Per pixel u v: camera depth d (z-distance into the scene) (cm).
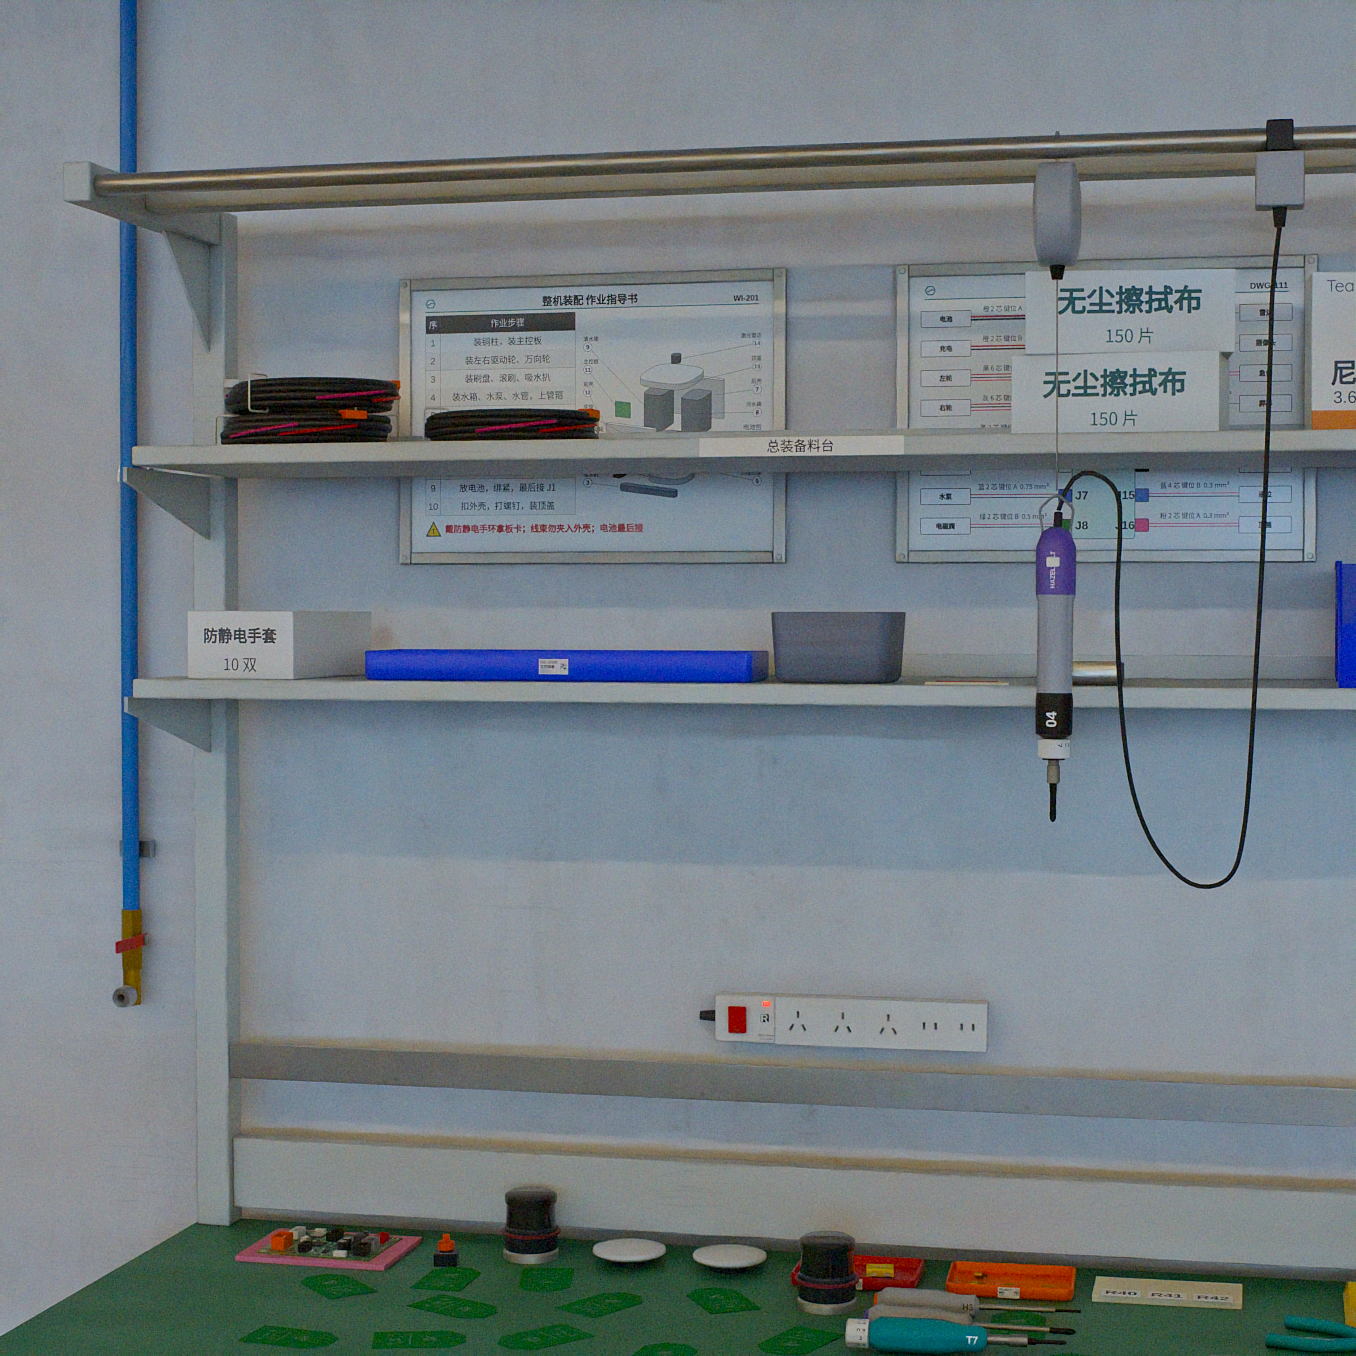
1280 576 265.5
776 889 278.6
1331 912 265.4
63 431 296.0
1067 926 271.6
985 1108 265.1
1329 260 263.5
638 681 249.1
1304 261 263.4
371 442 251.9
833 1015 274.5
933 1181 267.1
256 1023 292.7
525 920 285.1
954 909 274.2
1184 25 266.1
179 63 291.4
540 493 282.8
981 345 271.4
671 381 279.1
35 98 295.6
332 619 264.7
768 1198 271.2
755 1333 242.8
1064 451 236.6
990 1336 234.6
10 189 296.6
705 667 247.4
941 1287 259.2
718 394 278.0
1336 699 231.7
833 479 275.8
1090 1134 271.7
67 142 294.8
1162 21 266.6
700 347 278.3
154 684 257.7
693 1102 281.3
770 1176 271.0
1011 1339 234.1
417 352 285.6
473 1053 277.6
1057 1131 272.4
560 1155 276.3
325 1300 253.9
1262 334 264.8
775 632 246.7
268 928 292.0
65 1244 299.0
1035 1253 273.3
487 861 285.9
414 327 285.6
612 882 282.7
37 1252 299.8
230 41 289.9
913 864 275.1
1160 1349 237.1
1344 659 233.2
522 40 282.2
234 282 283.6
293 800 290.9
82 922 297.2
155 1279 261.5
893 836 275.5
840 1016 274.3
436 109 284.7
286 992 291.7
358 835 289.2
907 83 272.8
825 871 277.3
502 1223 286.7
